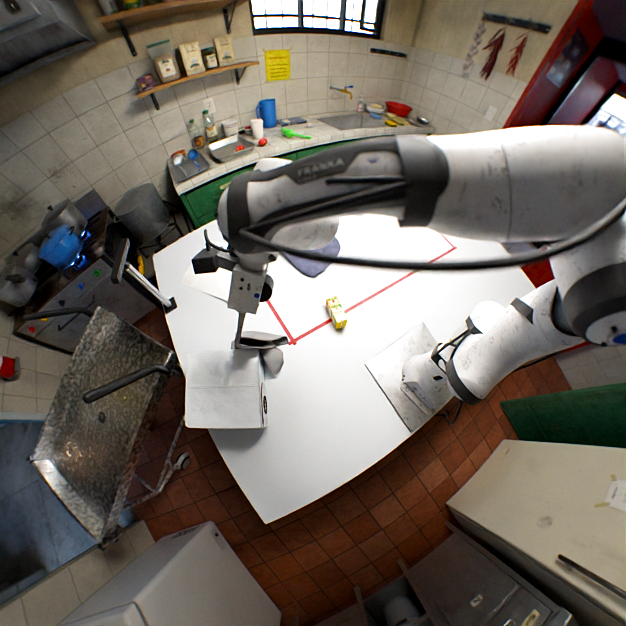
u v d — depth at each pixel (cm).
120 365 76.9
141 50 51.5
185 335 77.8
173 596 42.6
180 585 48.6
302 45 84.5
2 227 63.0
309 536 102.5
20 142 46.5
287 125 127.5
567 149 7.1
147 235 112.8
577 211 8.4
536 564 36.8
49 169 65.0
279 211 18.8
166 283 87.1
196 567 62.3
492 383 32.4
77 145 67.5
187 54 57.6
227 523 104.1
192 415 55.1
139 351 79.8
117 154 88.2
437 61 97.9
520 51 53.9
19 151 48.6
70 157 69.2
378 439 64.3
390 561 91.9
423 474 117.6
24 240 78.0
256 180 19.1
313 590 84.0
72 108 52.8
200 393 58.3
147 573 47.8
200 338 77.4
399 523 104.0
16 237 72.8
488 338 32.4
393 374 71.6
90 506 50.2
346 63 105.7
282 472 60.3
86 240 87.1
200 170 102.6
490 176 11.2
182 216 145.2
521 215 11.4
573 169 7.3
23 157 51.5
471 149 11.3
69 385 67.2
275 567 91.5
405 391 68.6
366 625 55.2
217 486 114.9
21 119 41.0
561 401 78.9
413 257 92.3
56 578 34.6
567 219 9.3
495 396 135.9
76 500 48.6
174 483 112.7
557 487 53.2
